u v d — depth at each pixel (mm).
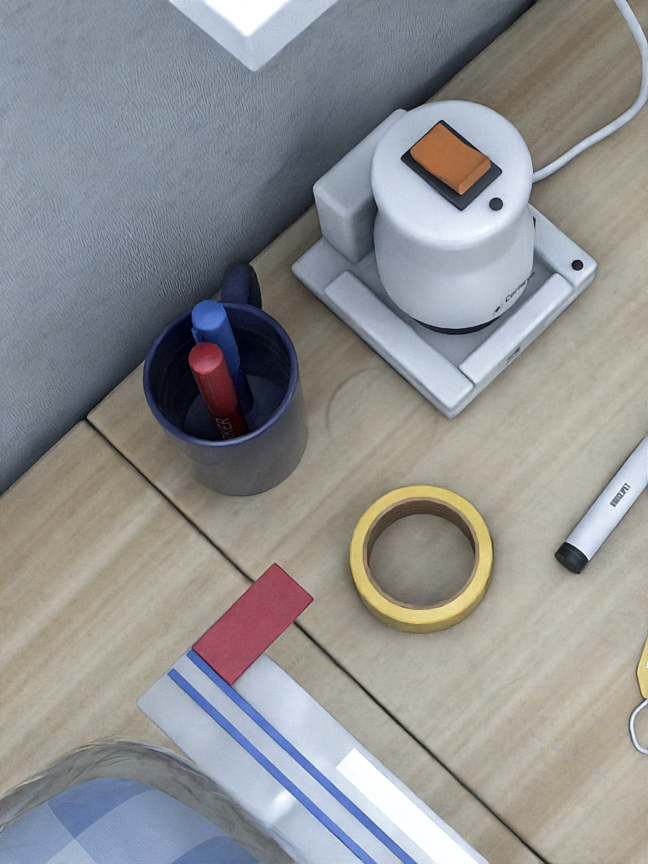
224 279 842
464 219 773
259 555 876
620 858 823
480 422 898
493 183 778
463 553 875
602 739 842
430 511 877
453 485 887
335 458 893
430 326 892
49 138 711
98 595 870
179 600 868
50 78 680
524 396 903
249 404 867
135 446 896
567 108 961
